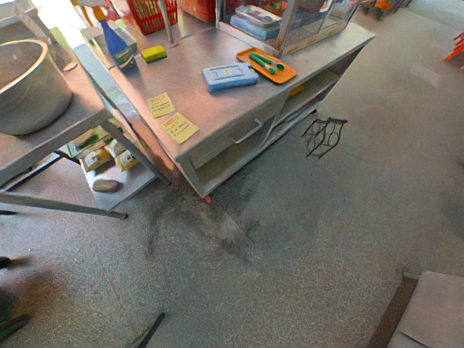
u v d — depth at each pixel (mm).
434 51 2066
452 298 556
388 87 1580
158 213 969
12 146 311
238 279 822
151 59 529
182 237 913
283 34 469
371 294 776
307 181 1069
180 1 720
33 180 1047
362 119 1341
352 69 1701
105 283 793
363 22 2407
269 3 616
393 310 740
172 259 860
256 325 728
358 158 1157
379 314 735
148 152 1153
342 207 992
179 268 841
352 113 1370
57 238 883
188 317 741
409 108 1440
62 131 330
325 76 951
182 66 526
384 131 1288
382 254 864
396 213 972
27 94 262
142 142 1191
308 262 856
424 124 1348
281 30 464
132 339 691
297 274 830
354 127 1295
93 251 861
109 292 775
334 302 766
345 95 1479
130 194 795
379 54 1910
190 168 491
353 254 868
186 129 399
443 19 2795
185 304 766
